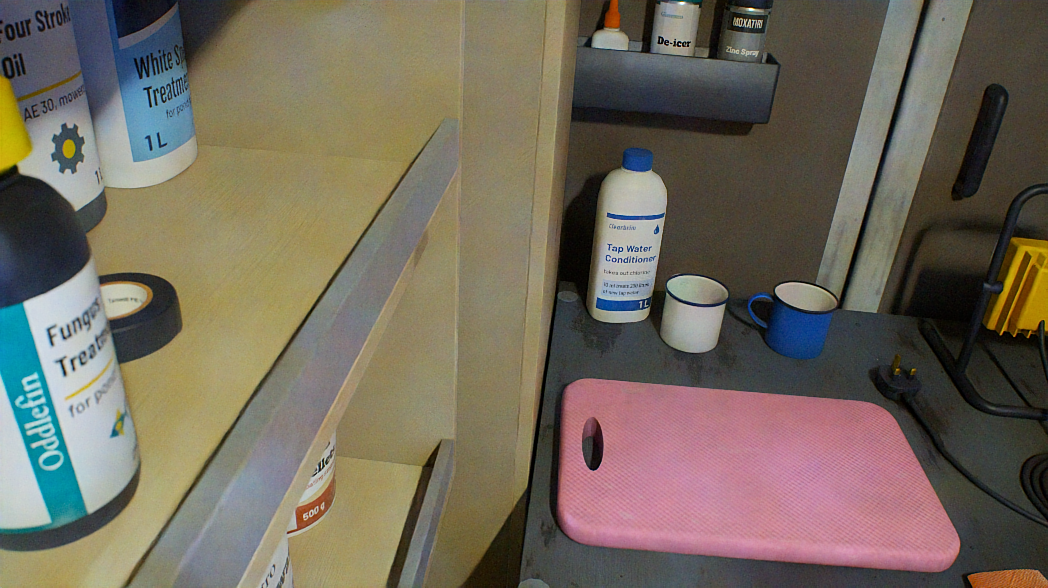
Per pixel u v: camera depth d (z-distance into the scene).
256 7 0.578
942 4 1.065
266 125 0.623
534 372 0.752
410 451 0.777
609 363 1.015
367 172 0.602
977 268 1.237
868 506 0.768
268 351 0.381
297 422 0.301
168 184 0.558
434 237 0.658
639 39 1.118
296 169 0.599
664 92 1.071
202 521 0.230
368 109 0.609
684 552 0.730
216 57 0.600
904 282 1.262
